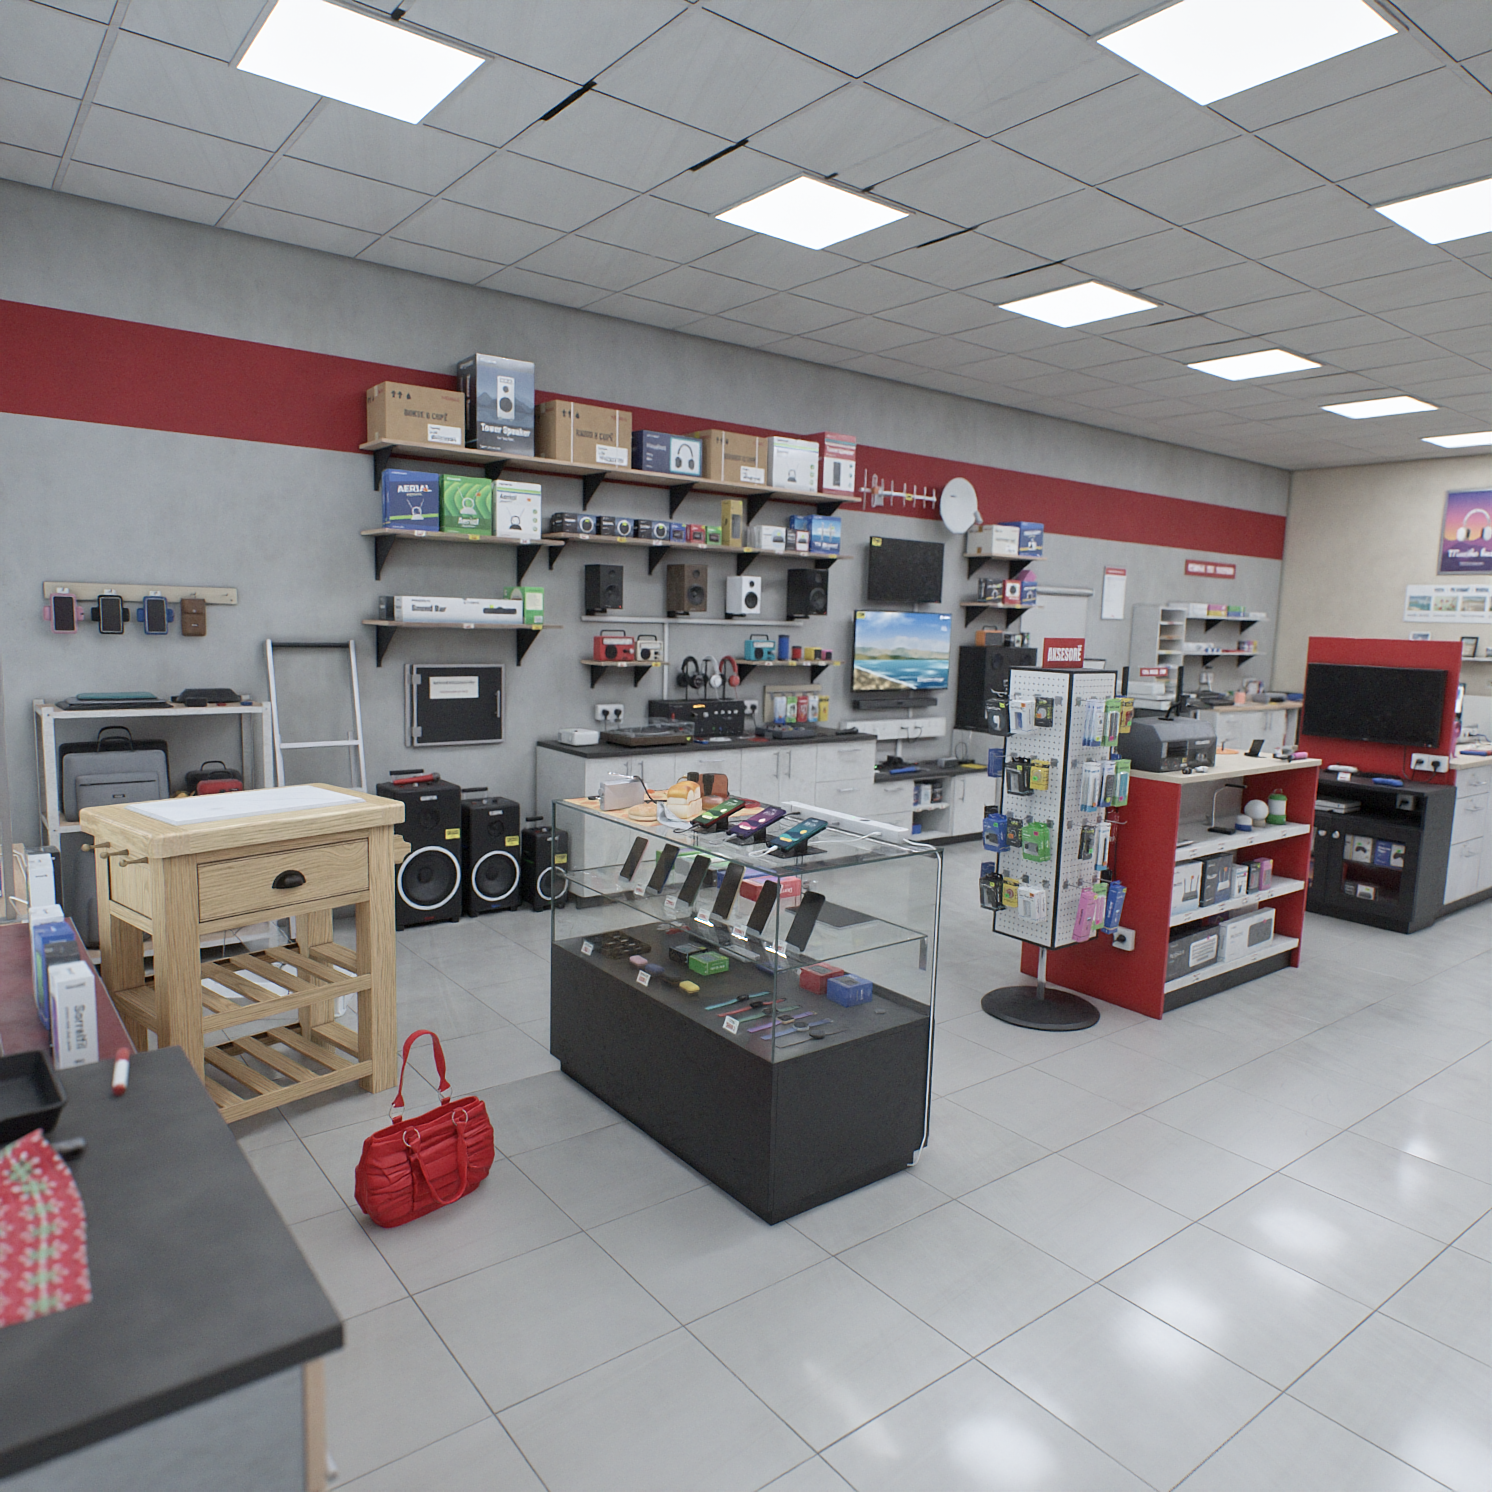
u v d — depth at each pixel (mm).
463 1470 1968
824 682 7207
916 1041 3025
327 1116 3306
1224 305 5363
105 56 3221
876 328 5984
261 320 4830
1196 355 6359
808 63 3139
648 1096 3177
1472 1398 2235
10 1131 1327
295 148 3842
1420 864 5585
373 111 3507
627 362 5998
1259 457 10037
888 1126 2995
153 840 2839
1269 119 3396
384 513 5105
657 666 6366
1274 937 5061
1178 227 4329
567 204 4292
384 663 5360
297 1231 2698
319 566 5112
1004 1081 3708
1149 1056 3963
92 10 2974
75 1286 1059
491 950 4950
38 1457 872
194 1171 1280
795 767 6407
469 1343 2308
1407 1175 3149
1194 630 10003
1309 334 5834
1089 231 4409
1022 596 8037
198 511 4766
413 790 5133
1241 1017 4392
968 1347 2345
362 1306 2418
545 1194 2907
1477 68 3054
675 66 3181
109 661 4624
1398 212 4080
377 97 3407
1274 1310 2505
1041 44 2997
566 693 6013
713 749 5987
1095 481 8789
